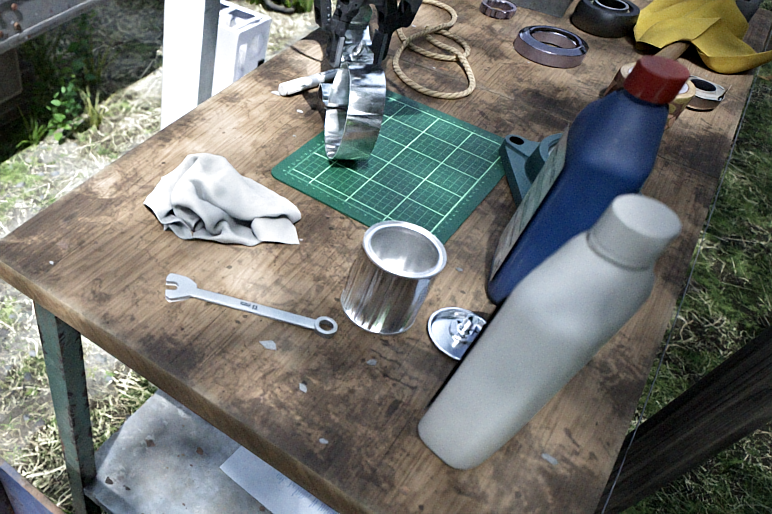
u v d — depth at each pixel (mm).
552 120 768
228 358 553
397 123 764
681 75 391
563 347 338
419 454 486
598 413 498
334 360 546
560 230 481
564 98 801
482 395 407
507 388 385
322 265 617
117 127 2284
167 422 1174
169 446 1144
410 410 511
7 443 1494
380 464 483
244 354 555
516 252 527
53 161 2170
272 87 832
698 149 722
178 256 633
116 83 2488
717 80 827
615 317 327
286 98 813
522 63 863
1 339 1688
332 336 560
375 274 515
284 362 547
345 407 516
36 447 1484
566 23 945
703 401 680
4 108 2272
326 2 614
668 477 770
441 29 917
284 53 892
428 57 877
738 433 666
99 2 1990
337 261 620
